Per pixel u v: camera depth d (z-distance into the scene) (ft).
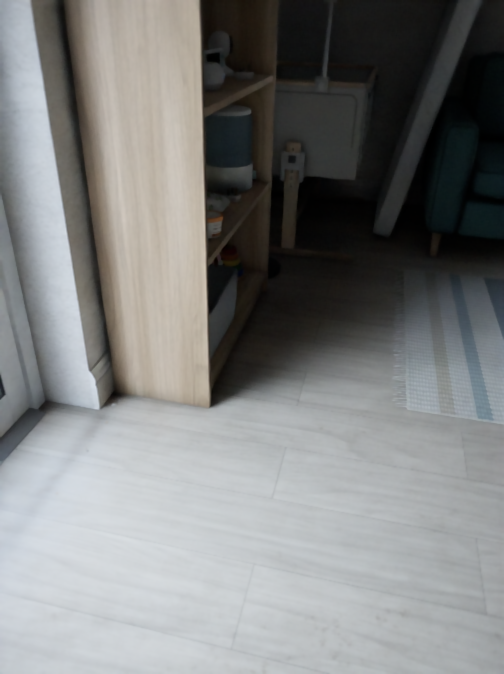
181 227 4.280
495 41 9.136
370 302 7.063
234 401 5.224
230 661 3.146
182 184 4.104
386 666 3.142
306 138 7.558
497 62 8.435
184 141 3.941
